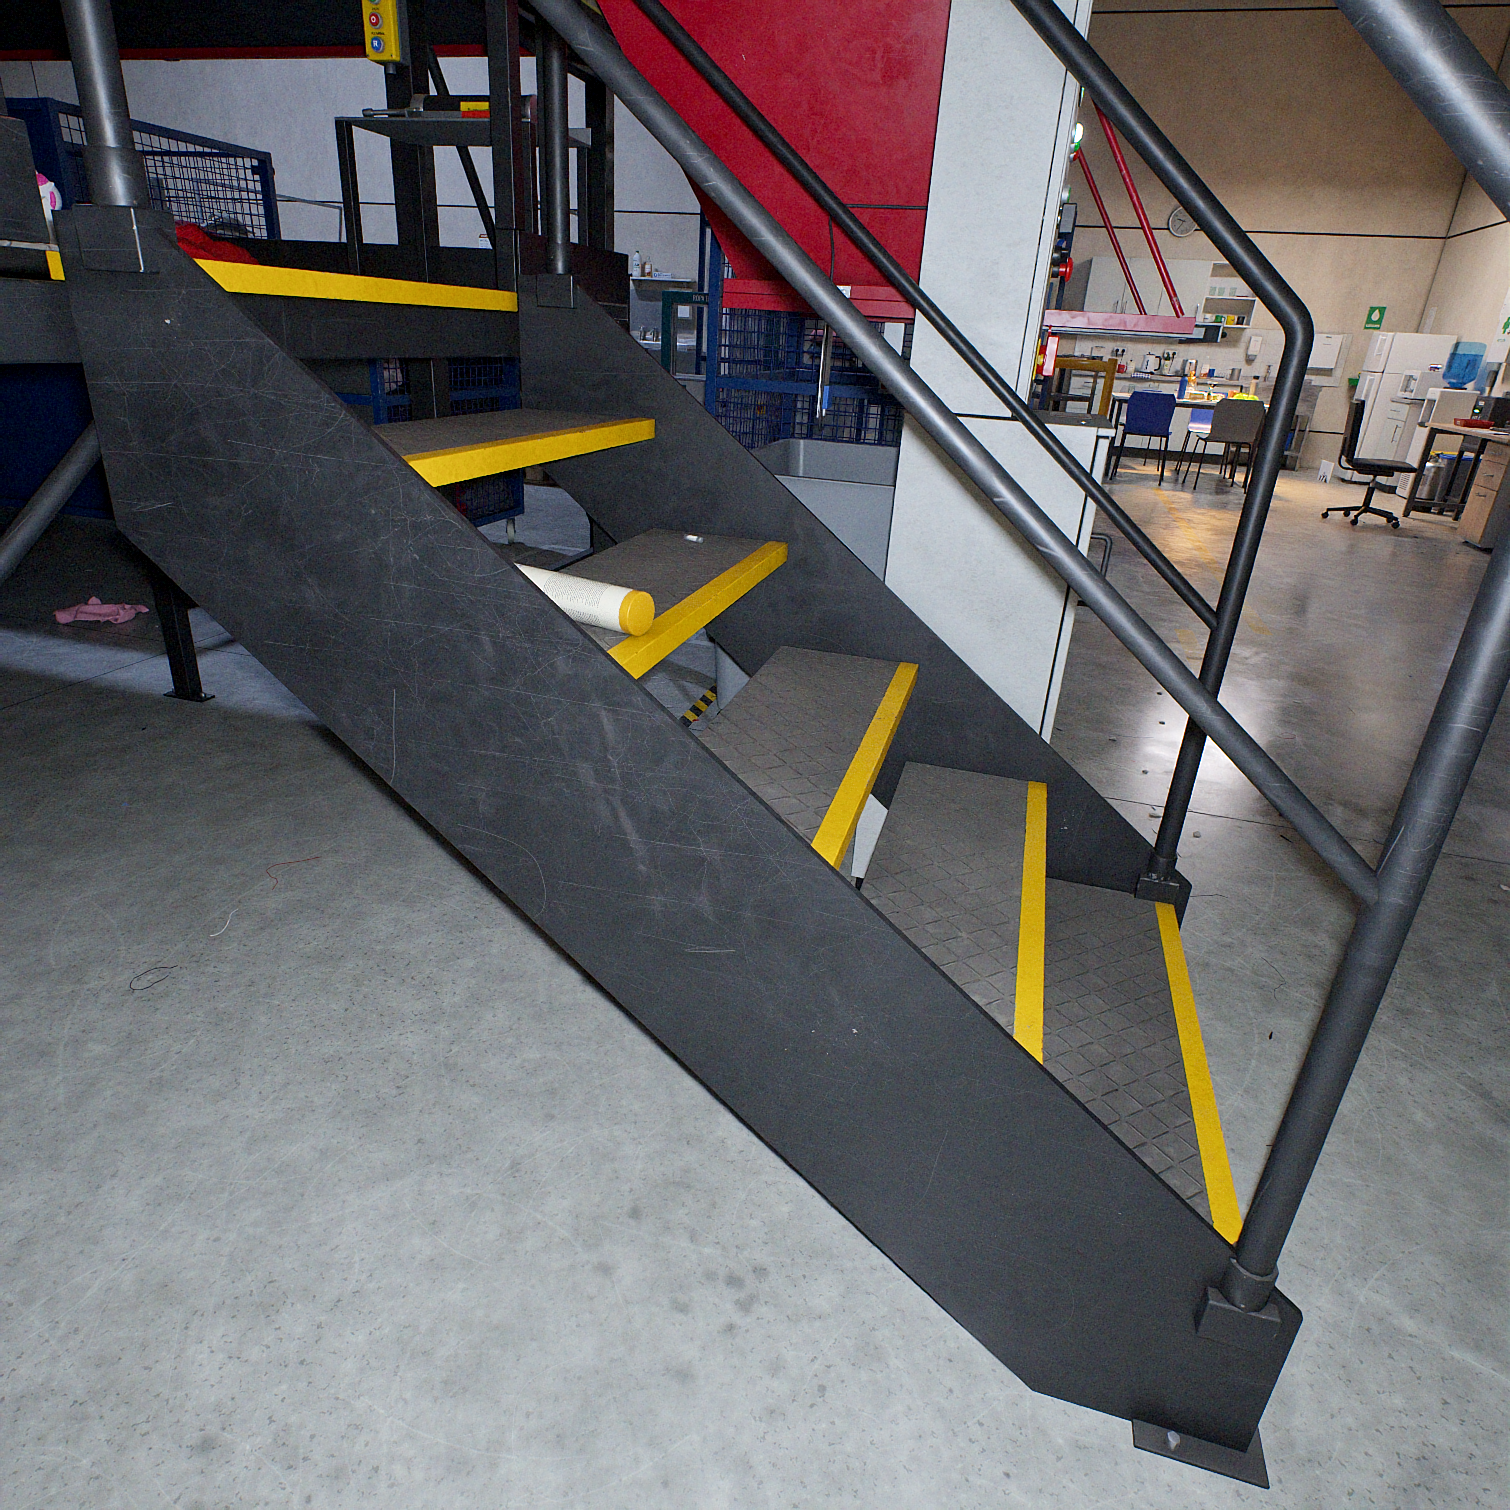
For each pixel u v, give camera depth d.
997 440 1.619
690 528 1.776
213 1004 1.658
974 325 1.563
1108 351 11.378
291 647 1.018
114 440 0.982
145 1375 1.083
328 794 2.392
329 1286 1.194
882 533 2.305
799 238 2.140
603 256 1.996
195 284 0.891
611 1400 1.087
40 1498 0.967
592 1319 1.174
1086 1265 1.030
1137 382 10.907
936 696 1.765
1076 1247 1.025
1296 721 3.278
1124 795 2.651
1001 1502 1.013
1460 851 2.455
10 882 1.961
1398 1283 1.283
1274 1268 0.966
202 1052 1.551
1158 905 1.762
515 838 1.030
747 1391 1.104
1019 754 1.762
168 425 0.957
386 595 0.960
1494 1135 1.543
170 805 2.295
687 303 6.426
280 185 13.462
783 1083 1.054
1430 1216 1.388
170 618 2.798
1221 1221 1.124
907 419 1.646
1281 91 10.054
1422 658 4.086
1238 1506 1.023
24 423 4.338
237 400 0.924
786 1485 1.017
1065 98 1.419
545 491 6.746
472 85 12.260
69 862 2.042
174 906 1.917
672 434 1.720
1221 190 10.509
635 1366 1.124
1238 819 2.553
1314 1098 0.869
